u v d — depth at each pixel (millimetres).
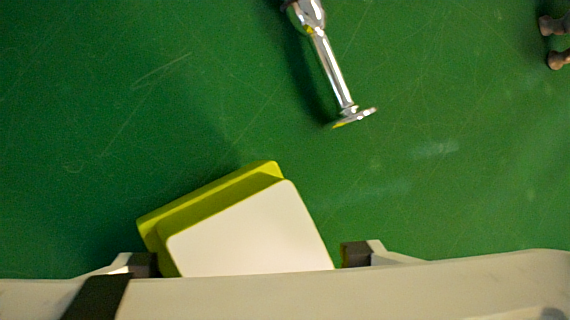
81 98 207
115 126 212
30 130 199
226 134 230
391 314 105
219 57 229
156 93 219
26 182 198
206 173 226
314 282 124
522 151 294
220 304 114
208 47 228
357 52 254
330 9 250
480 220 280
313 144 244
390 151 259
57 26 204
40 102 201
